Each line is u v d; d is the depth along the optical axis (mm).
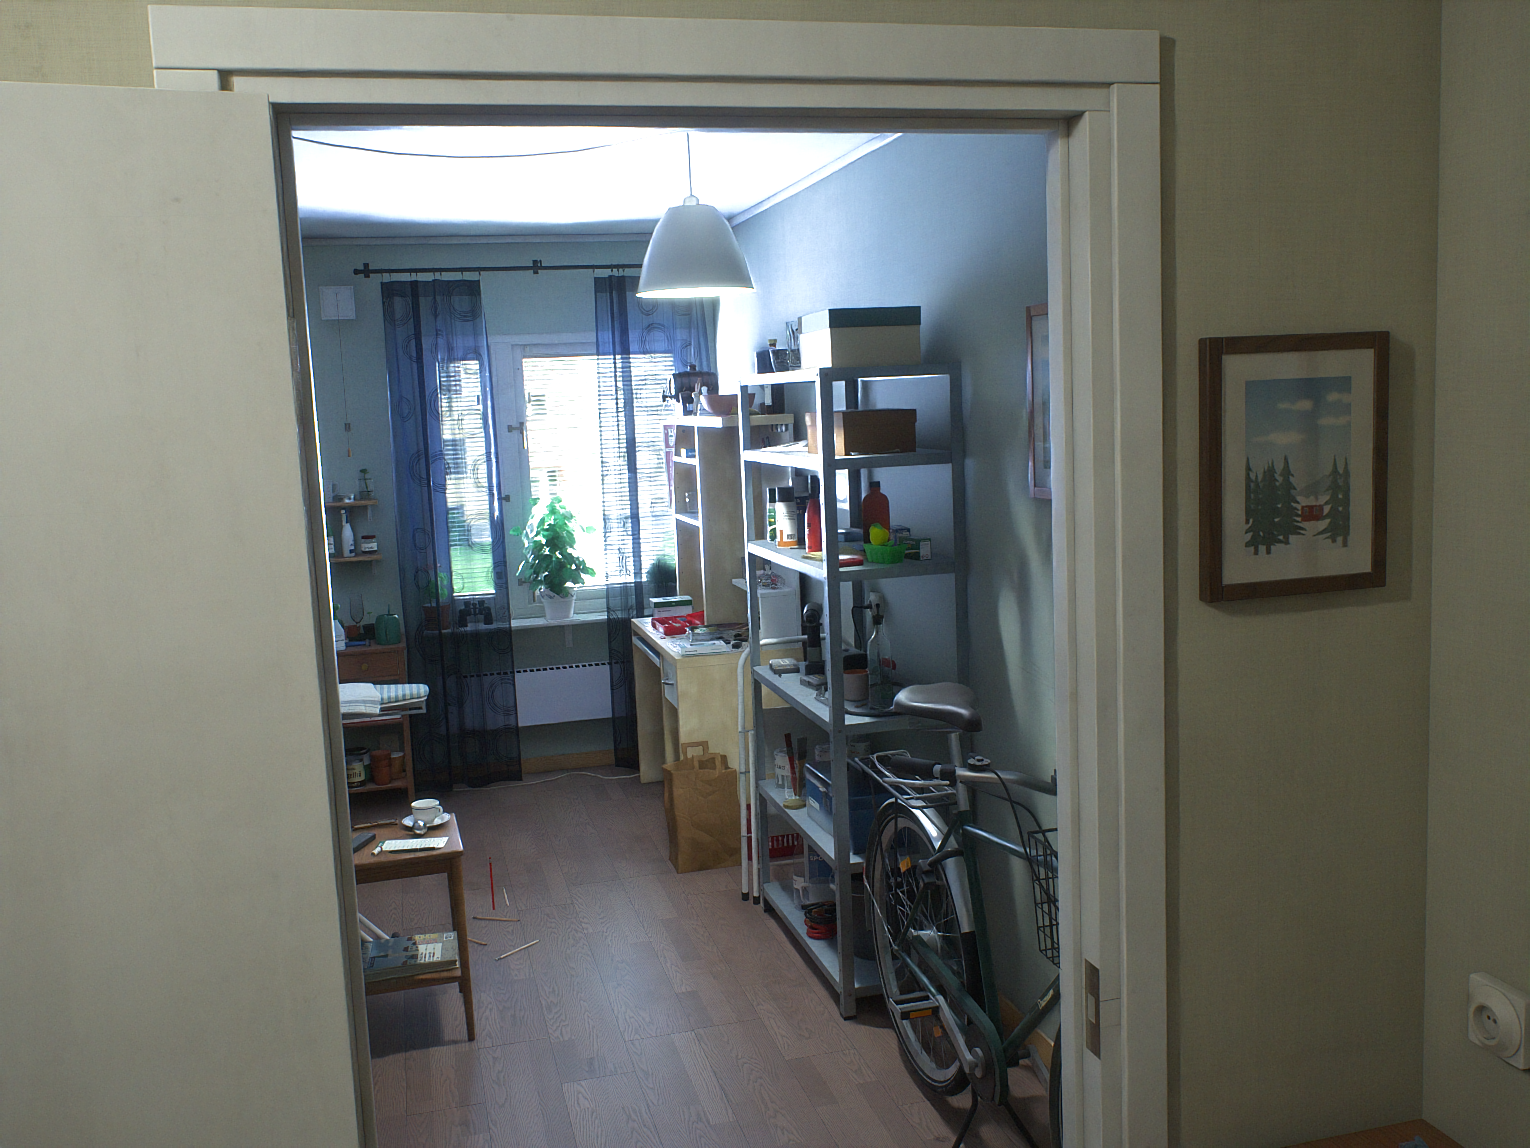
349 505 6087
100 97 1175
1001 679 3662
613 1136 3302
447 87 1323
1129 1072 1631
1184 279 1548
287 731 1290
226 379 1239
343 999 1337
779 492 4288
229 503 1250
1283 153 1562
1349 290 1604
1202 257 1550
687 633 5632
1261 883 1664
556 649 6551
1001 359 3514
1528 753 1553
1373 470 1618
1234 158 1547
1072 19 1479
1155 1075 1641
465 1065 3690
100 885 1235
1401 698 1686
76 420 1191
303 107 1310
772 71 1390
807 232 5022
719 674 5304
